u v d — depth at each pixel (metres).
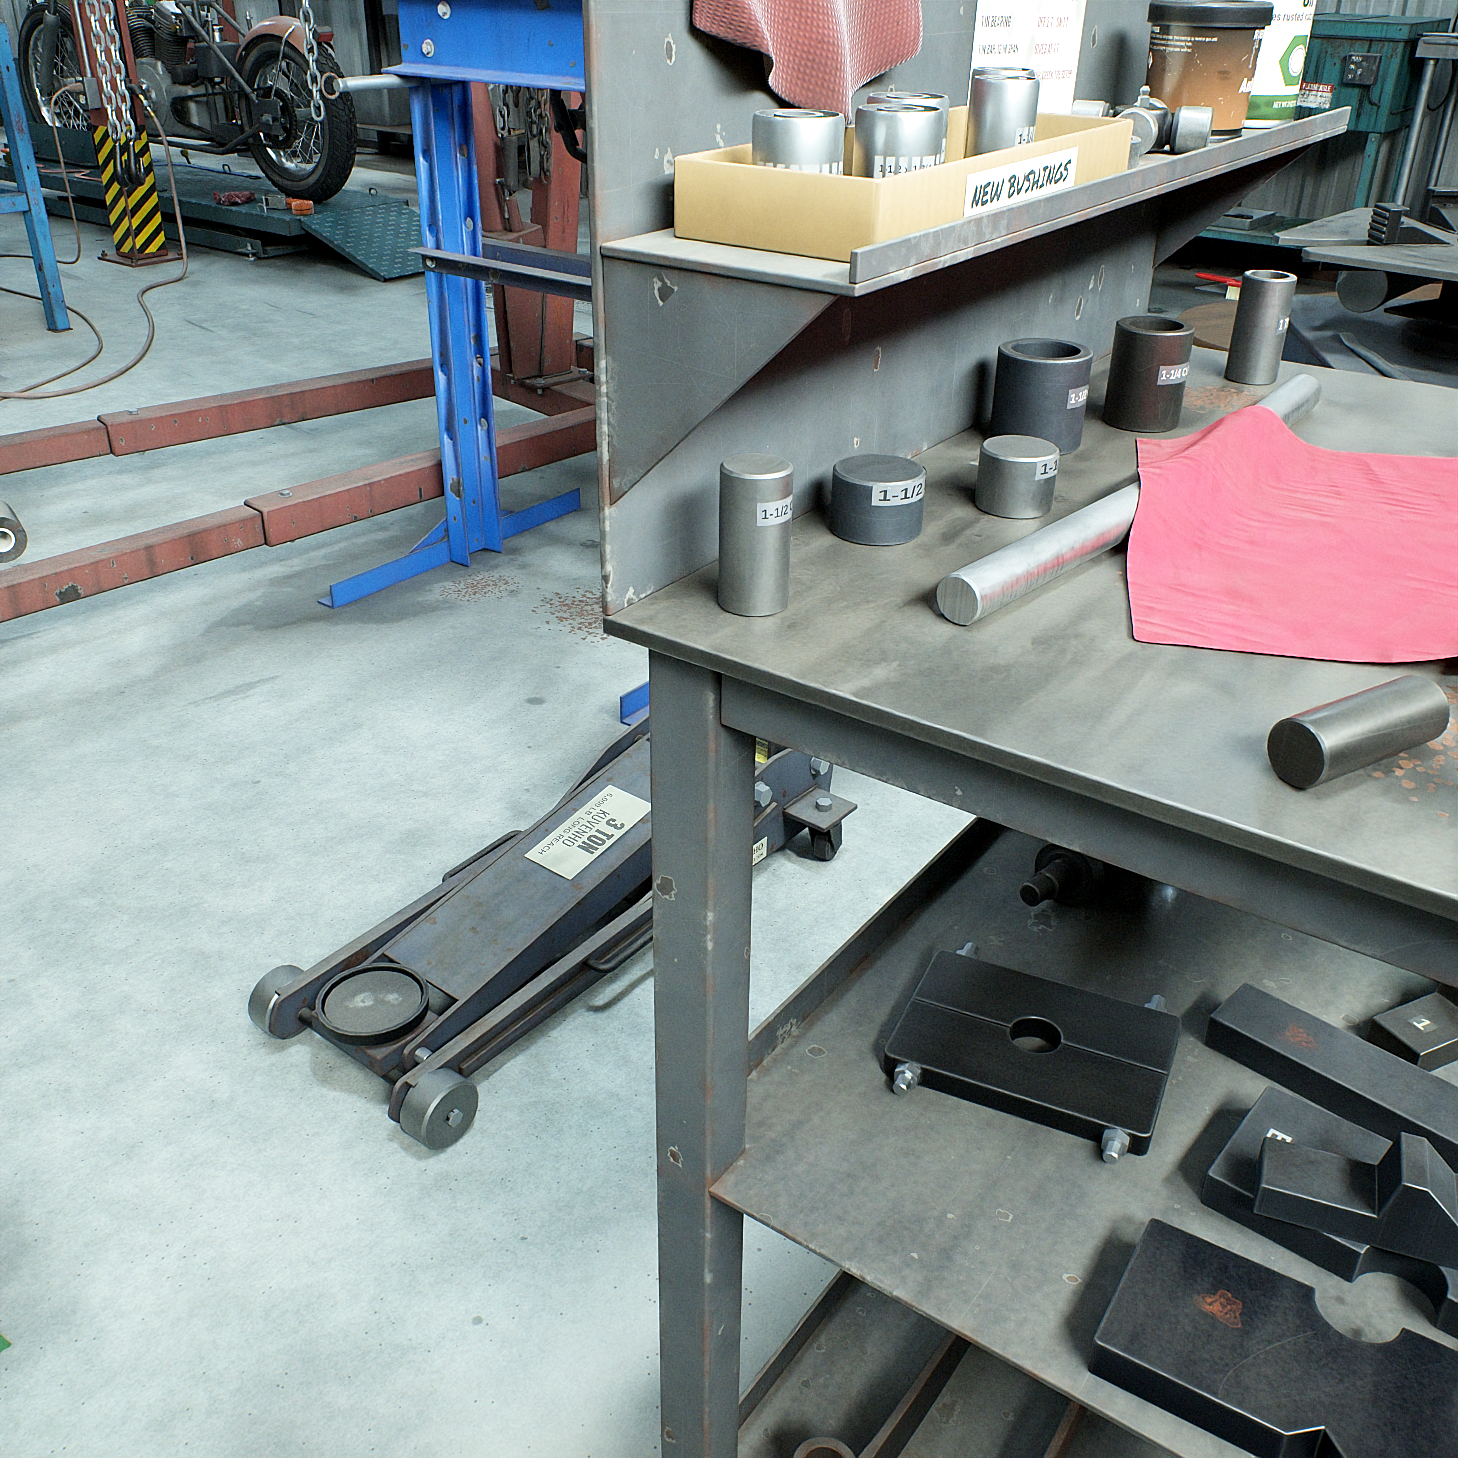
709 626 0.661
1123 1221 0.814
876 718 0.598
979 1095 0.888
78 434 3.055
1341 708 0.541
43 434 3.025
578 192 3.283
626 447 0.622
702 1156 0.819
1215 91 0.890
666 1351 0.927
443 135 2.573
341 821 2.071
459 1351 1.303
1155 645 0.651
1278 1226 0.795
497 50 2.323
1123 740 0.573
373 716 2.348
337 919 1.867
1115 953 1.029
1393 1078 0.884
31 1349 1.298
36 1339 1.307
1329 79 4.696
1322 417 0.968
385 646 2.577
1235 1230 0.809
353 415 3.792
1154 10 0.892
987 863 1.126
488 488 2.905
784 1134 0.869
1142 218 1.076
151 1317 1.329
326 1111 1.564
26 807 2.091
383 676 2.474
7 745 2.247
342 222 5.421
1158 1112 0.882
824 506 0.802
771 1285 1.372
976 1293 0.769
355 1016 1.556
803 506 0.785
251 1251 1.397
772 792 1.907
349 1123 1.549
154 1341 1.307
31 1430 1.228
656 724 0.699
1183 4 0.872
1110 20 0.926
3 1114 1.552
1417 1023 0.933
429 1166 1.497
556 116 2.590
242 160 7.863
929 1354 1.147
